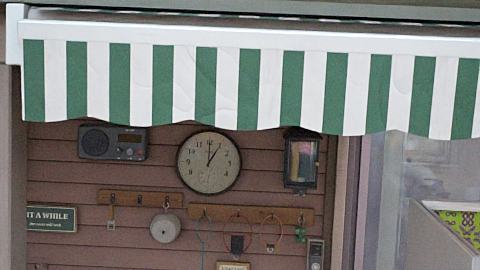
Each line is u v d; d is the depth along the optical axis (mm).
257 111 1635
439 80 1605
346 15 1672
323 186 3352
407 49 1594
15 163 1881
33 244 3426
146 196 3354
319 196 3366
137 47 1608
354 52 1599
